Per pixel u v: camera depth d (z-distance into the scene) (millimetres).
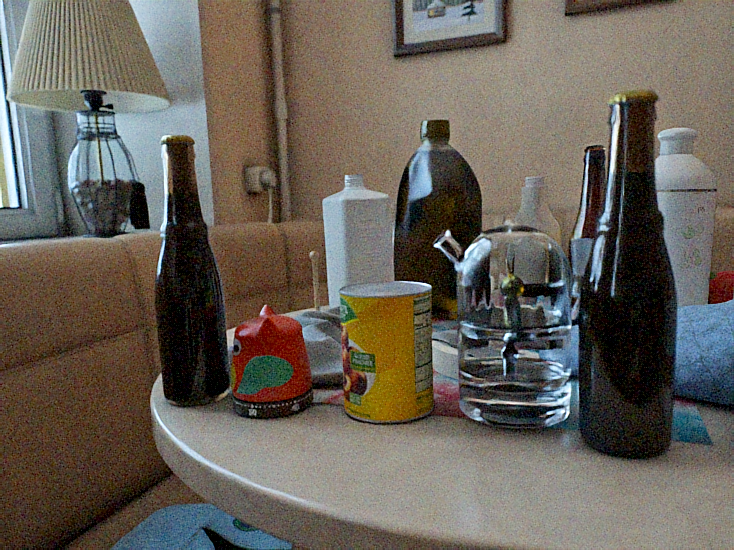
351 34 1642
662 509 324
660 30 1375
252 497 369
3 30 1362
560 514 322
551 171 1503
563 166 1491
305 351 499
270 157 1710
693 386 470
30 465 802
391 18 1595
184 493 943
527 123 1507
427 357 466
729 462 376
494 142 1543
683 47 1363
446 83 1567
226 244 1273
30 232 1409
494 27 1497
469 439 423
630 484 352
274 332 473
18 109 1389
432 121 829
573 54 1447
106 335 952
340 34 1653
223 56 1487
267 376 471
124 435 959
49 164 1456
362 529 325
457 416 465
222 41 1482
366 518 326
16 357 803
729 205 1374
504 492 347
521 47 1487
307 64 1702
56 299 864
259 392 473
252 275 1341
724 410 463
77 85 1126
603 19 1413
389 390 452
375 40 1620
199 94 1415
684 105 1378
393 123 1634
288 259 1448
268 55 1692
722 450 393
